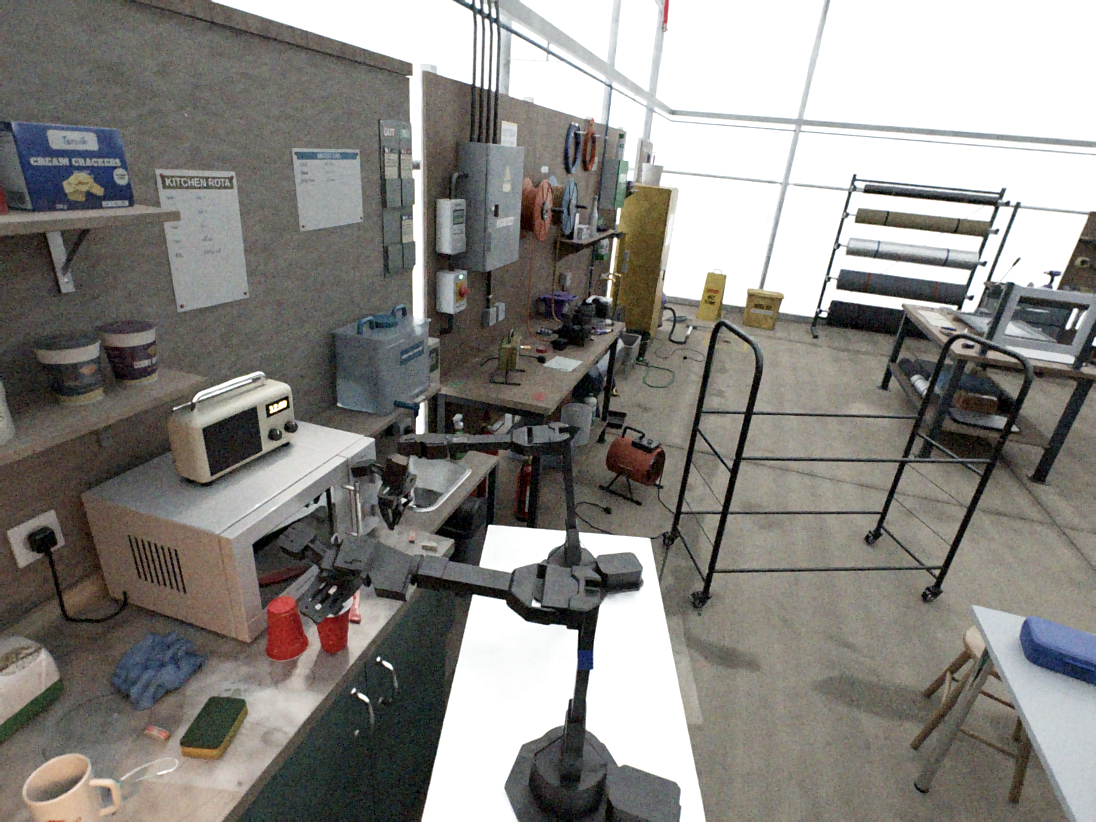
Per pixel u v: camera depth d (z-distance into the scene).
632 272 6.036
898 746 2.184
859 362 6.755
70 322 1.118
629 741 1.145
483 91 2.506
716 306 7.874
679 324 7.626
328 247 1.770
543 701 1.211
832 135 7.444
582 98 5.108
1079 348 3.934
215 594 1.152
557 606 0.829
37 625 1.153
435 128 2.279
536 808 1.004
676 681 1.288
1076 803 1.245
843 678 2.459
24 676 0.976
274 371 1.659
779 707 2.297
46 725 1.004
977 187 7.218
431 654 1.639
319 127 1.634
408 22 2.578
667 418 4.793
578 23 4.628
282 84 1.483
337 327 1.888
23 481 1.096
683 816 1.023
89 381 1.034
